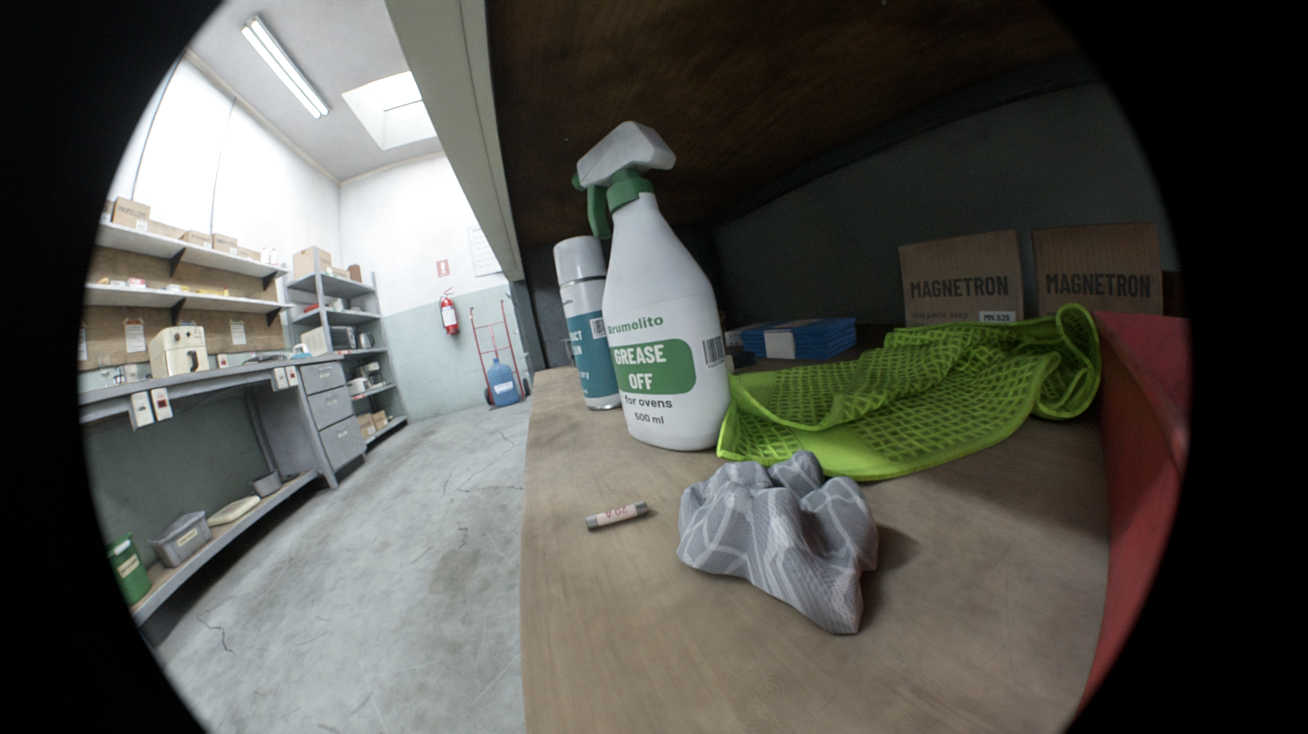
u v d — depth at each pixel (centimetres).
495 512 96.7
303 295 171.9
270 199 115.7
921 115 25.1
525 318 81.5
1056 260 10.0
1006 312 15.7
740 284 94.9
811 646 5.3
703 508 10.4
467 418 262.1
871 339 38.1
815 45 18.5
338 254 229.7
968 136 21.9
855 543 6.7
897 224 41.7
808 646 5.3
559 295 87.8
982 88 13.8
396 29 6.2
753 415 19.9
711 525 8.5
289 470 117.9
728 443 14.9
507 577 64.1
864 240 49.9
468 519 93.3
